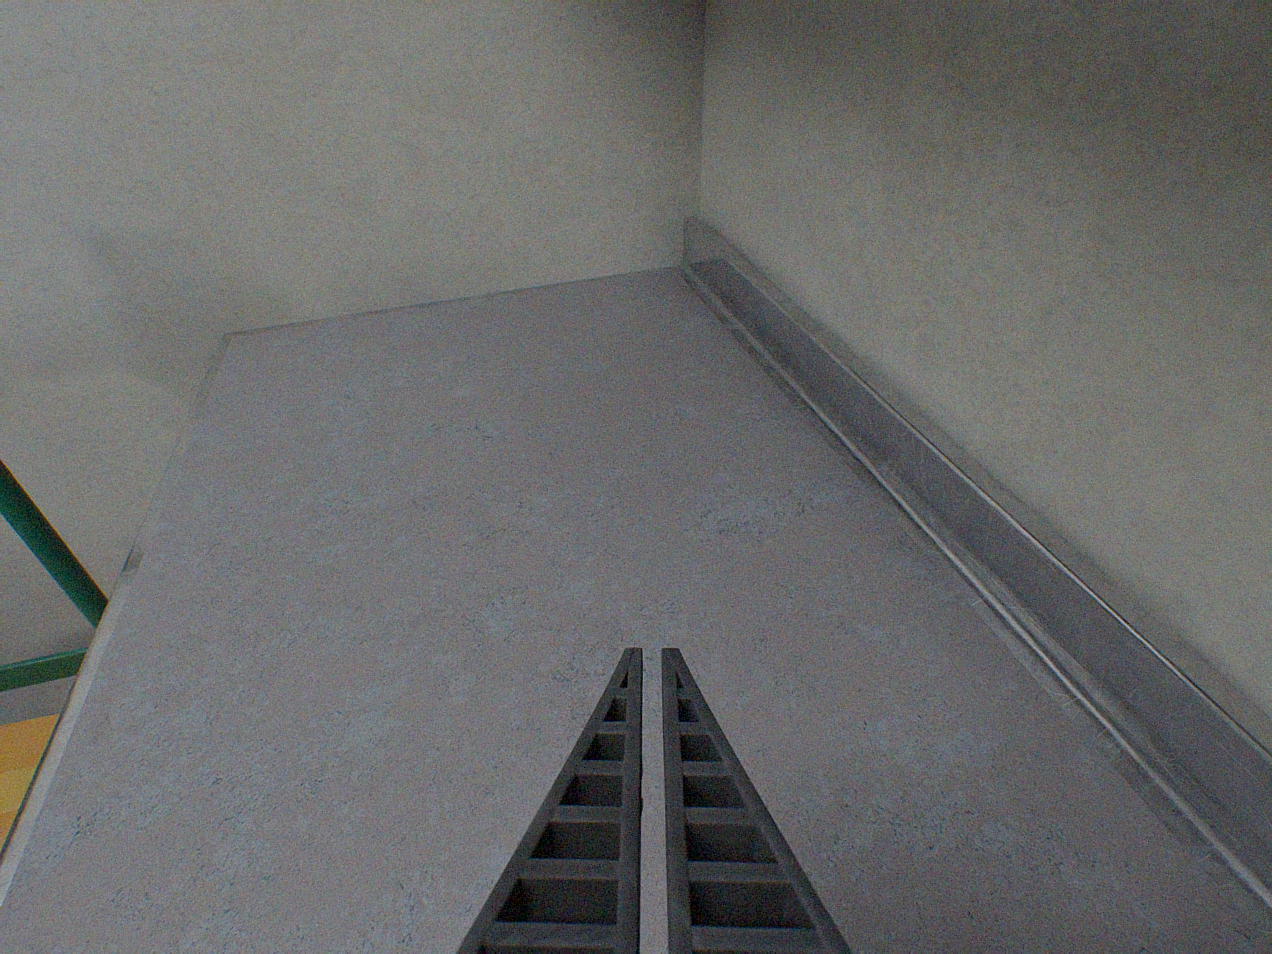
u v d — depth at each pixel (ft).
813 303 2.123
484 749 1.222
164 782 1.203
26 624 3.268
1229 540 1.039
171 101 2.234
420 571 1.577
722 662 1.342
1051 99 1.183
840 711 1.247
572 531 1.658
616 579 1.528
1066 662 1.273
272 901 1.043
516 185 2.656
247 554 1.651
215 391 2.281
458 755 1.216
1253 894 0.991
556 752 1.211
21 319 2.498
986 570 1.438
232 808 1.160
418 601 1.506
